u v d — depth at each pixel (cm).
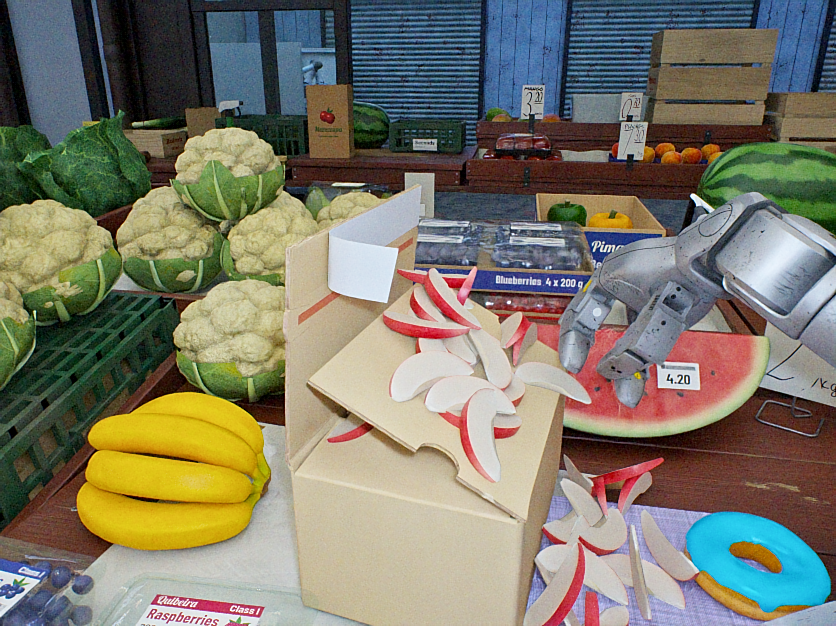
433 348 46.9
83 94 321.8
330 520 43.0
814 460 64.8
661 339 46.5
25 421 62.1
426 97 688.6
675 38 230.9
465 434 40.4
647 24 624.2
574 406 66.4
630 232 100.7
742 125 234.4
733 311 85.6
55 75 321.2
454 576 41.0
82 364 69.6
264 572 50.3
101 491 54.9
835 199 105.4
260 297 73.0
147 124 302.2
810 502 58.5
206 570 50.5
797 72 615.2
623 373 49.8
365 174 239.1
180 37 299.5
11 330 61.2
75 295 72.6
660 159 231.6
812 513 57.0
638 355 49.1
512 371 52.2
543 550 48.4
